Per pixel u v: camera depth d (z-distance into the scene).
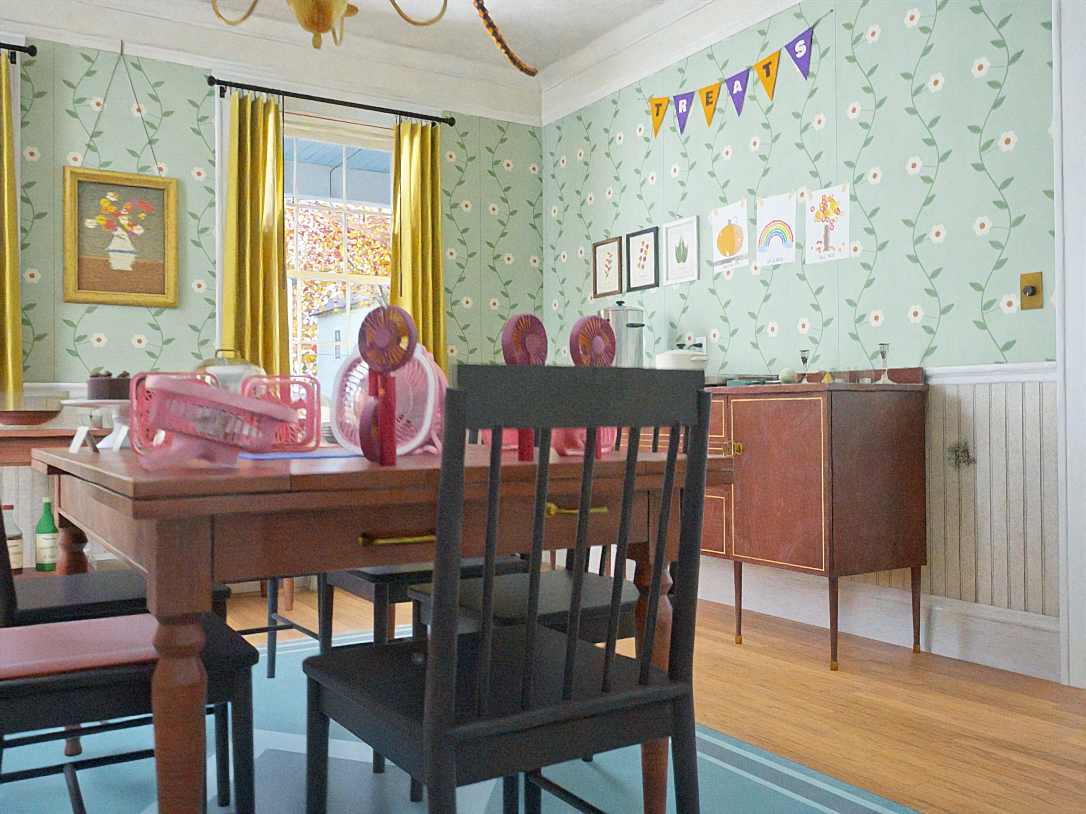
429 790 1.126
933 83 3.349
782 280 3.947
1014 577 3.093
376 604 2.242
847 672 3.094
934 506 3.342
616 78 4.912
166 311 4.438
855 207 3.633
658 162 4.626
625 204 4.848
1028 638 3.039
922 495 3.330
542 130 5.513
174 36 4.472
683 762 1.319
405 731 1.181
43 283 4.175
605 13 4.637
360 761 2.311
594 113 5.077
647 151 4.698
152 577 1.307
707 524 3.571
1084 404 2.890
